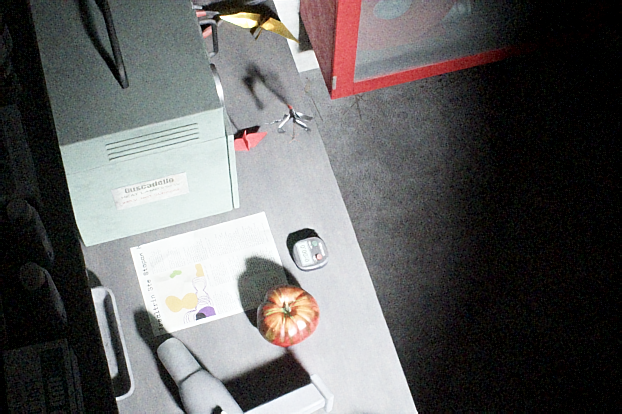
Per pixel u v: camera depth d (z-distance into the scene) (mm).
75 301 1135
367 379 1725
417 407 2589
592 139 2948
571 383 2624
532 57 3070
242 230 1842
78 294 1139
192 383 1648
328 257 1808
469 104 2991
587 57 3074
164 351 1682
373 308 1782
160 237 1833
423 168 2893
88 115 1556
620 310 2716
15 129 1177
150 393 1707
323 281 1802
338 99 2988
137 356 1734
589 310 2714
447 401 2597
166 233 1837
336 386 1719
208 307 1776
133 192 1701
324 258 1804
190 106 1566
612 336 2683
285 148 1919
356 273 1810
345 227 1849
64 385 1030
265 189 1880
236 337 1753
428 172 2888
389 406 1706
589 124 2970
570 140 2944
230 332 1757
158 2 1652
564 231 2816
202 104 1568
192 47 1615
